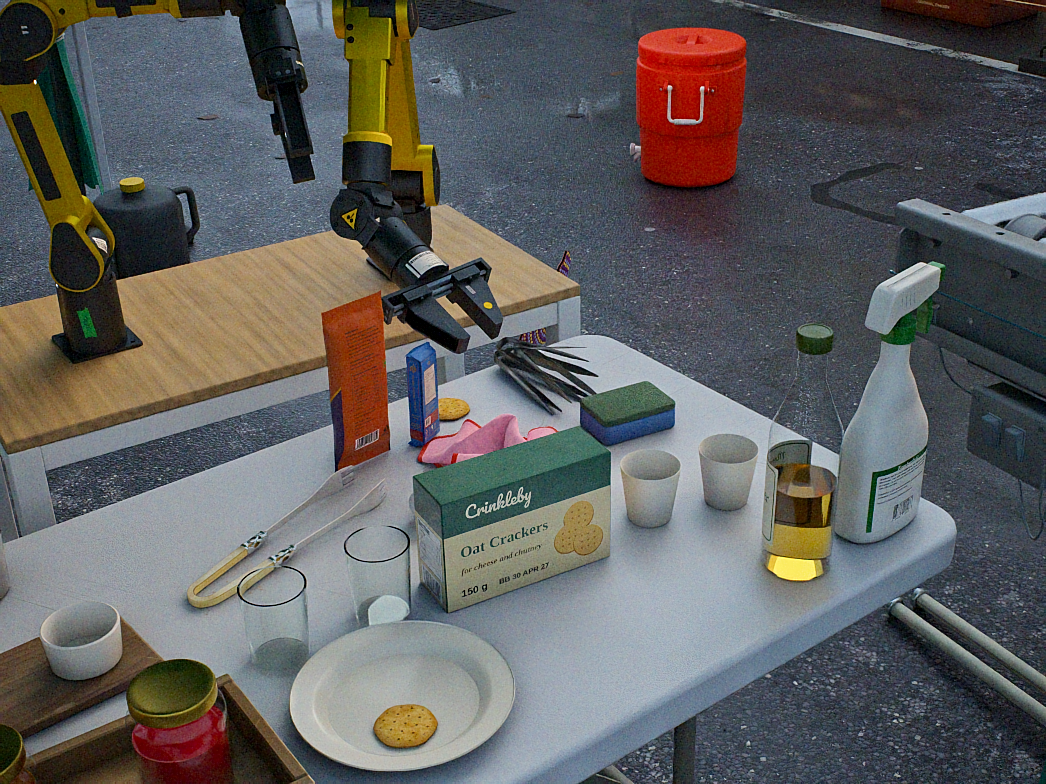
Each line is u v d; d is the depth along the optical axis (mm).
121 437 1612
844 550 1363
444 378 2267
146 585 1338
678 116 4293
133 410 1605
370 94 1631
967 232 1996
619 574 1336
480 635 1258
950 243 2031
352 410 1471
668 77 4248
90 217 1696
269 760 1096
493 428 1518
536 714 1163
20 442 1547
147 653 1224
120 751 1119
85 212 1678
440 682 1195
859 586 1313
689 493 1461
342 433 1478
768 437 1560
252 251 2017
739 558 1355
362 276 1926
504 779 1097
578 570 1344
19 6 1510
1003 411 1990
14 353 1737
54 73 3484
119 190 3777
